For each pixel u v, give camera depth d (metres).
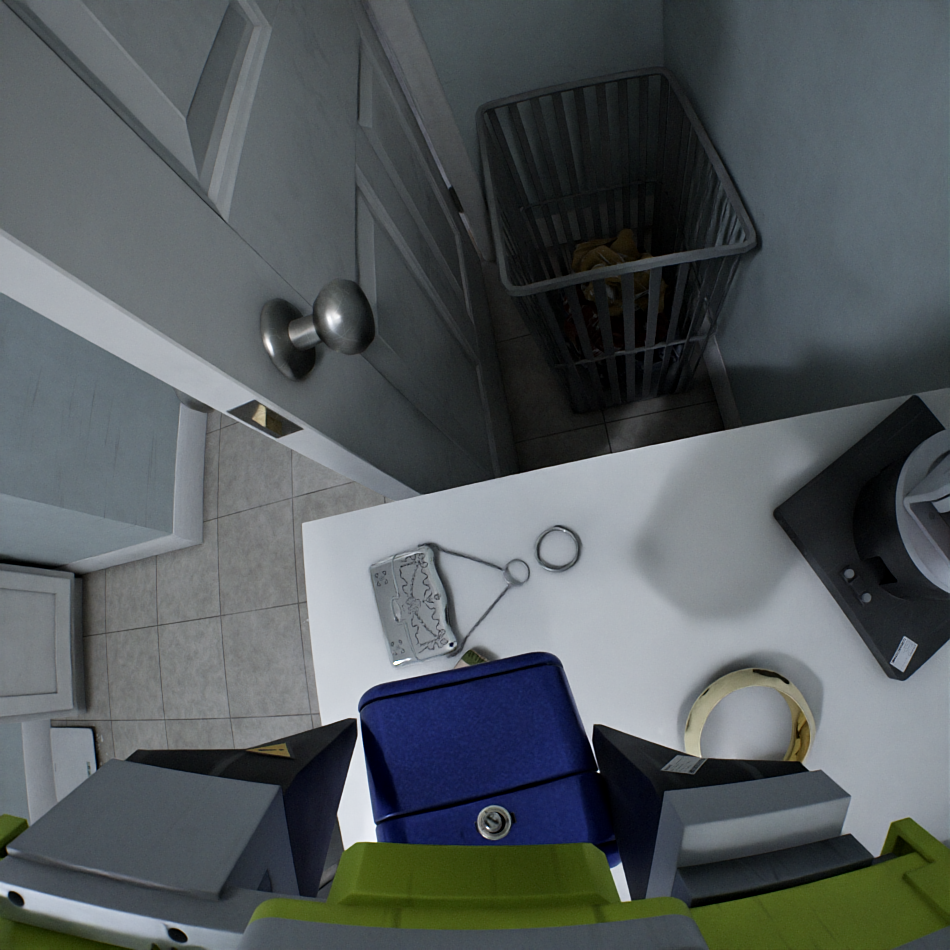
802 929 0.063
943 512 0.188
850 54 0.346
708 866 0.079
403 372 0.587
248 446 1.427
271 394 0.302
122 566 1.425
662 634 0.318
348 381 0.423
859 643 0.296
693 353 1.271
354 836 0.316
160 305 0.209
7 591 1.097
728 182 0.705
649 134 1.068
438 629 0.332
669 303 1.224
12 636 1.084
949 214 0.312
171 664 1.314
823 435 0.329
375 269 0.545
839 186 0.455
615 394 1.196
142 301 0.197
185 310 0.228
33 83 0.129
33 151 0.133
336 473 1.353
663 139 0.950
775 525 0.322
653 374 1.270
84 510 0.985
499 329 1.371
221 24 0.269
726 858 0.080
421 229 0.819
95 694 1.342
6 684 1.028
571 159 0.993
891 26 0.283
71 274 0.155
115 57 0.176
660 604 0.323
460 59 0.810
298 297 0.356
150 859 0.053
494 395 1.146
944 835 0.256
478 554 0.348
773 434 0.335
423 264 0.761
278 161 0.344
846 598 0.290
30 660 1.125
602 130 0.929
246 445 1.429
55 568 1.355
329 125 0.459
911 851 0.081
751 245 0.677
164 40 0.210
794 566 0.314
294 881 0.078
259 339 0.297
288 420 0.326
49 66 0.136
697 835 0.079
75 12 0.148
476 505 0.356
